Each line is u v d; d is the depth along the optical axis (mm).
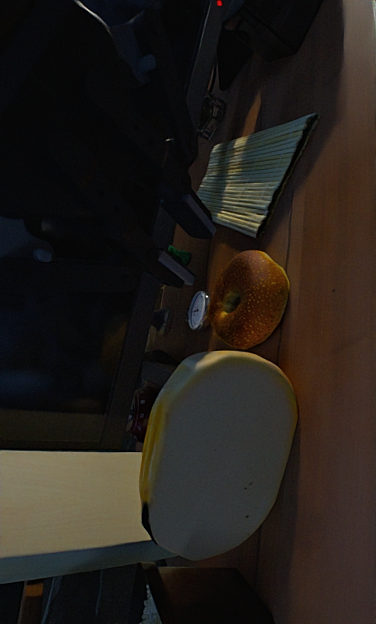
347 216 170
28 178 84
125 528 207
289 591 145
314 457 153
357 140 176
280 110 276
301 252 202
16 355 254
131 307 301
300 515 151
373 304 142
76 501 209
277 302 192
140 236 123
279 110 278
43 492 204
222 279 256
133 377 304
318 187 200
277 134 248
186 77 312
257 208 256
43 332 263
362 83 182
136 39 104
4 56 54
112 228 109
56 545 181
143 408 370
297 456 163
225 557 198
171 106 118
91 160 90
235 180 321
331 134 200
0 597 297
